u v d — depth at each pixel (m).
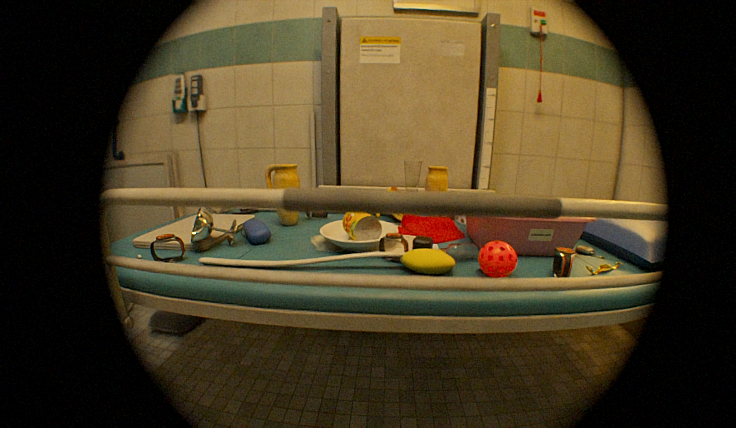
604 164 1.176
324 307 0.426
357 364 0.932
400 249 0.633
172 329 0.950
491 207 0.320
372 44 0.982
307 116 1.165
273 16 1.058
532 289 0.354
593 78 1.079
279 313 0.430
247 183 1.246
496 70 0.979
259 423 0.663
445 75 1.005
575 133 1.147
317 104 1.152
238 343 0.995
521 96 1.118
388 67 1.003
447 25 0.957
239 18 1.058
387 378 0.871
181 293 0.431
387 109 1.043
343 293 0.429
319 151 1.202
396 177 1.108
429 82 1.013
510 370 0.894
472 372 0.894
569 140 1.156
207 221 0.557
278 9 1.049
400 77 1.012
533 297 0.422
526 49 1.066
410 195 0.324
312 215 0.892
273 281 0.360
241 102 1.154
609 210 0.319
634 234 0.540
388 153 1.085
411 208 0.324
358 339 1.071
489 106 1.014
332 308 0.426
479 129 1.065
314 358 0.951
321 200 0.324
